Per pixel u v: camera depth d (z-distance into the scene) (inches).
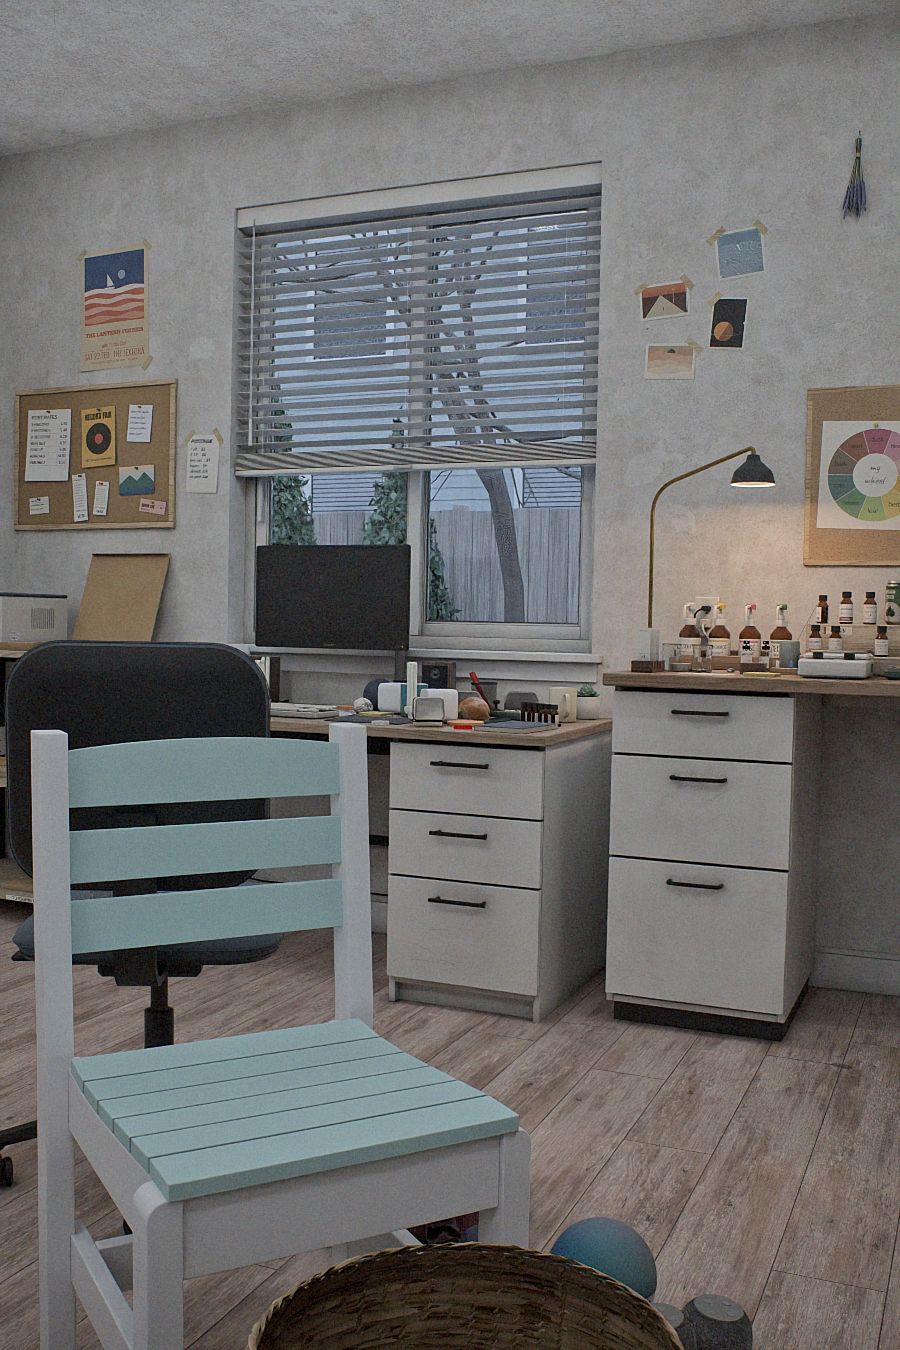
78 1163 91.24
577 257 150.78
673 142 144.66
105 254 176.58
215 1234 50.13
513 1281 43.27
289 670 166.32
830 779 140.05
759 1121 101.73
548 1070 112.94
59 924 64.12
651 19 138.39
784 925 118.94
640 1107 104.46
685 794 122.31
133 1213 50.10
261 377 172.02
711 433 144.07
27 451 182.35
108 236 176.38
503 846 126.51
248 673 80.14
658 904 123.69
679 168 144.49
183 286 171.65
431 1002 132.36
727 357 143.07
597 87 147.98
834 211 137.89
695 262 144.14
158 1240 48.69
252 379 168.87
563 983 133.36
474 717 140.85
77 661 78.86
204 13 138.83
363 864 72.58
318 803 165.76
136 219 174.42
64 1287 64.40
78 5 137.02
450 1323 43.56
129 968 80.35
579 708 145.98
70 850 65.25
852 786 139.13
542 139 150.87
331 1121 55.34
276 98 162.09
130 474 175.42
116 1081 61.16
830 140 137.78
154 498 174.01
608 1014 129.67
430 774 129.43
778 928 119.17
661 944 123.69
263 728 80.90
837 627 131.36
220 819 80.85
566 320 152.70
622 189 147.22
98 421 177.35
